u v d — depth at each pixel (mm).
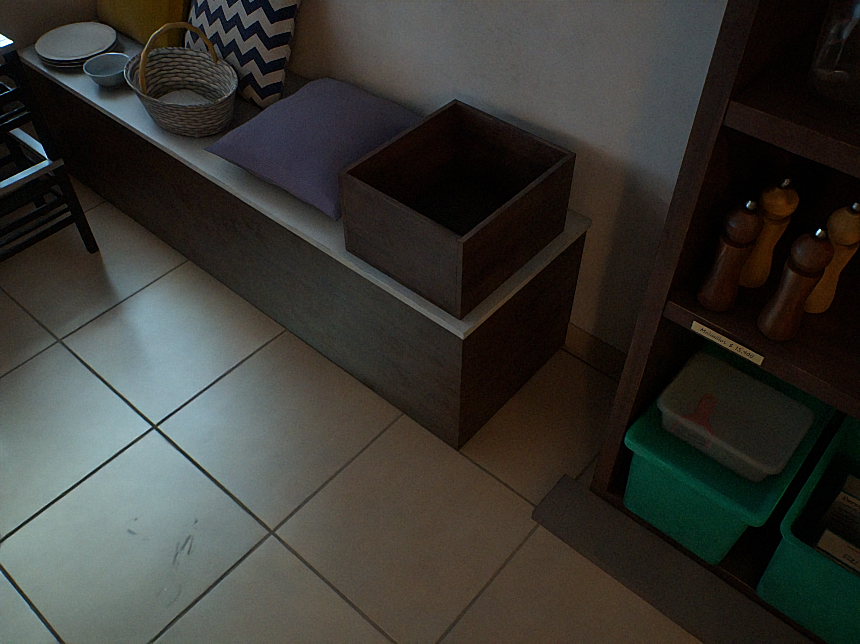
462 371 1512
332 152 1591
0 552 1546
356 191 1418
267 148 1629
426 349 1549
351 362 1817
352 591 1493
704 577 1481
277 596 1486
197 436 1737
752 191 1267
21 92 1785
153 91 1931
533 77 1524
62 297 2036
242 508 1614
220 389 1828
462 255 1313
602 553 1514
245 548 1553
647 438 1372
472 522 1593
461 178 1709
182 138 1835
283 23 1797
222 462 1691
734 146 1045
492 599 1482
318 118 1658
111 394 1817
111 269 2110
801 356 1098
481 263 1383
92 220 2251
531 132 1609
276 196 1684
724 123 948
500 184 1639
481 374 1596
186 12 2047
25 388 1829
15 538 1567
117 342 1929
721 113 939
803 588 1310
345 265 1575
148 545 1557
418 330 1528
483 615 1461
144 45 2134
